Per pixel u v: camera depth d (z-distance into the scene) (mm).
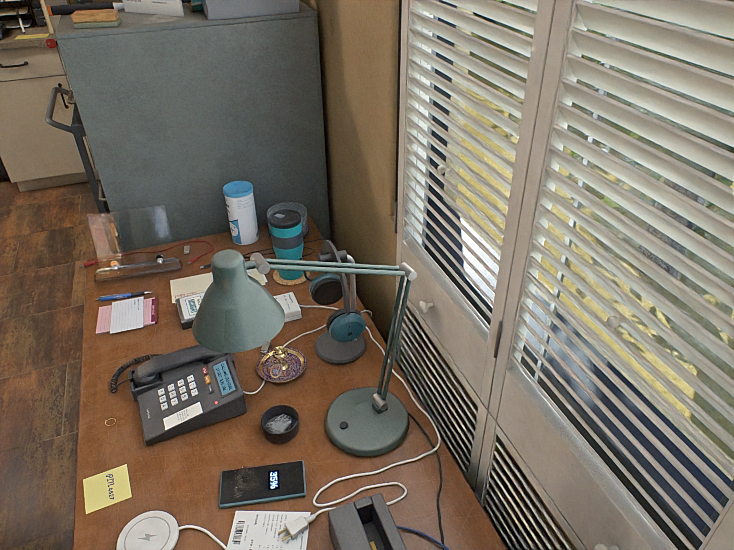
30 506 1819
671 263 570
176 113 1604
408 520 970
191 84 1576
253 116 1686
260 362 1265
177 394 1161
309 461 1069
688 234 526
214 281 783
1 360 2365
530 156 727
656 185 549
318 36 1700
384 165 1407
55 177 3636
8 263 2951
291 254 1472
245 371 1262
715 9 458
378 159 1438
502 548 928
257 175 1792
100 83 1495
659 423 615
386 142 1360
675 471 779
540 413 842
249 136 1714
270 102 1681
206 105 1621
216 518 977
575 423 893
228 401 1123
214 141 1685
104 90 1507
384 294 1634
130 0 1590
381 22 1234
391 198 1431
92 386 1231
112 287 1522
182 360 1202
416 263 1184
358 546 859
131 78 1514
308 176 1857
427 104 978
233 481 1024
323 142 1815
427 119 992
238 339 786
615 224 632
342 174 1777
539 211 743
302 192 1882
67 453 1983
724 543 561
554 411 842
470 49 840
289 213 1474
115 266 1537
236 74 1603
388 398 1163
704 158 505
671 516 733
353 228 1791
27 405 2164
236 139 1705
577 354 967
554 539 896
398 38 1205
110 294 1497
